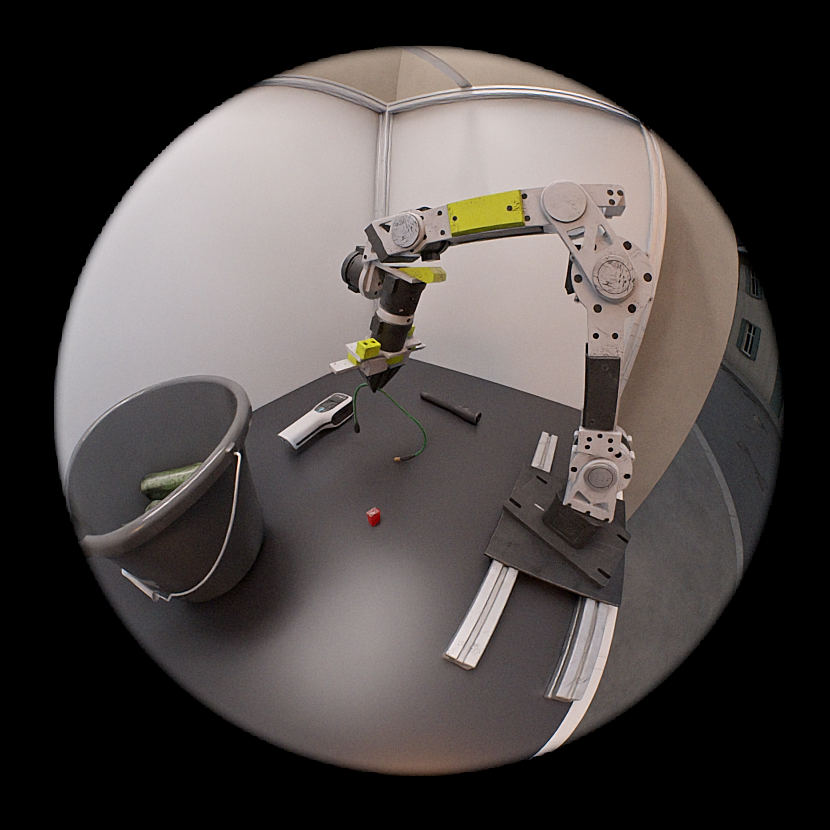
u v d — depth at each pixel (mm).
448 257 798
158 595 178
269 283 607
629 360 607
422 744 142
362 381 878
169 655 148
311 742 120
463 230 246
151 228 282
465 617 272
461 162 610
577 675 186
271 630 254
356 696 198
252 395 681
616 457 262
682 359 662
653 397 781
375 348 374
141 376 390
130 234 240
